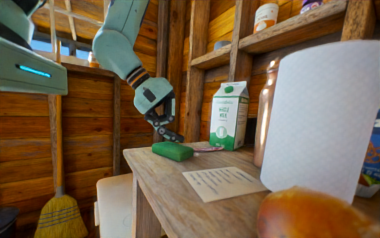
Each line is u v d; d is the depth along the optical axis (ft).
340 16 1.431
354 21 1.287
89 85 3.886
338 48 0.576
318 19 1.500
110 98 4.211
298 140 0.678
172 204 0.641
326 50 0.598
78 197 4.137
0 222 2.455
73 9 7.413
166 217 0.566
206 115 3.708
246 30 2.383
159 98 1.163
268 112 1.047
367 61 0.549
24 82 0.862
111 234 1.909
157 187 0.768
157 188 0.758
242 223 0.558
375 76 0.556
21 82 0.842
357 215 0.371
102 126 4.203
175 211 0.599
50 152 3.647
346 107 0.581
